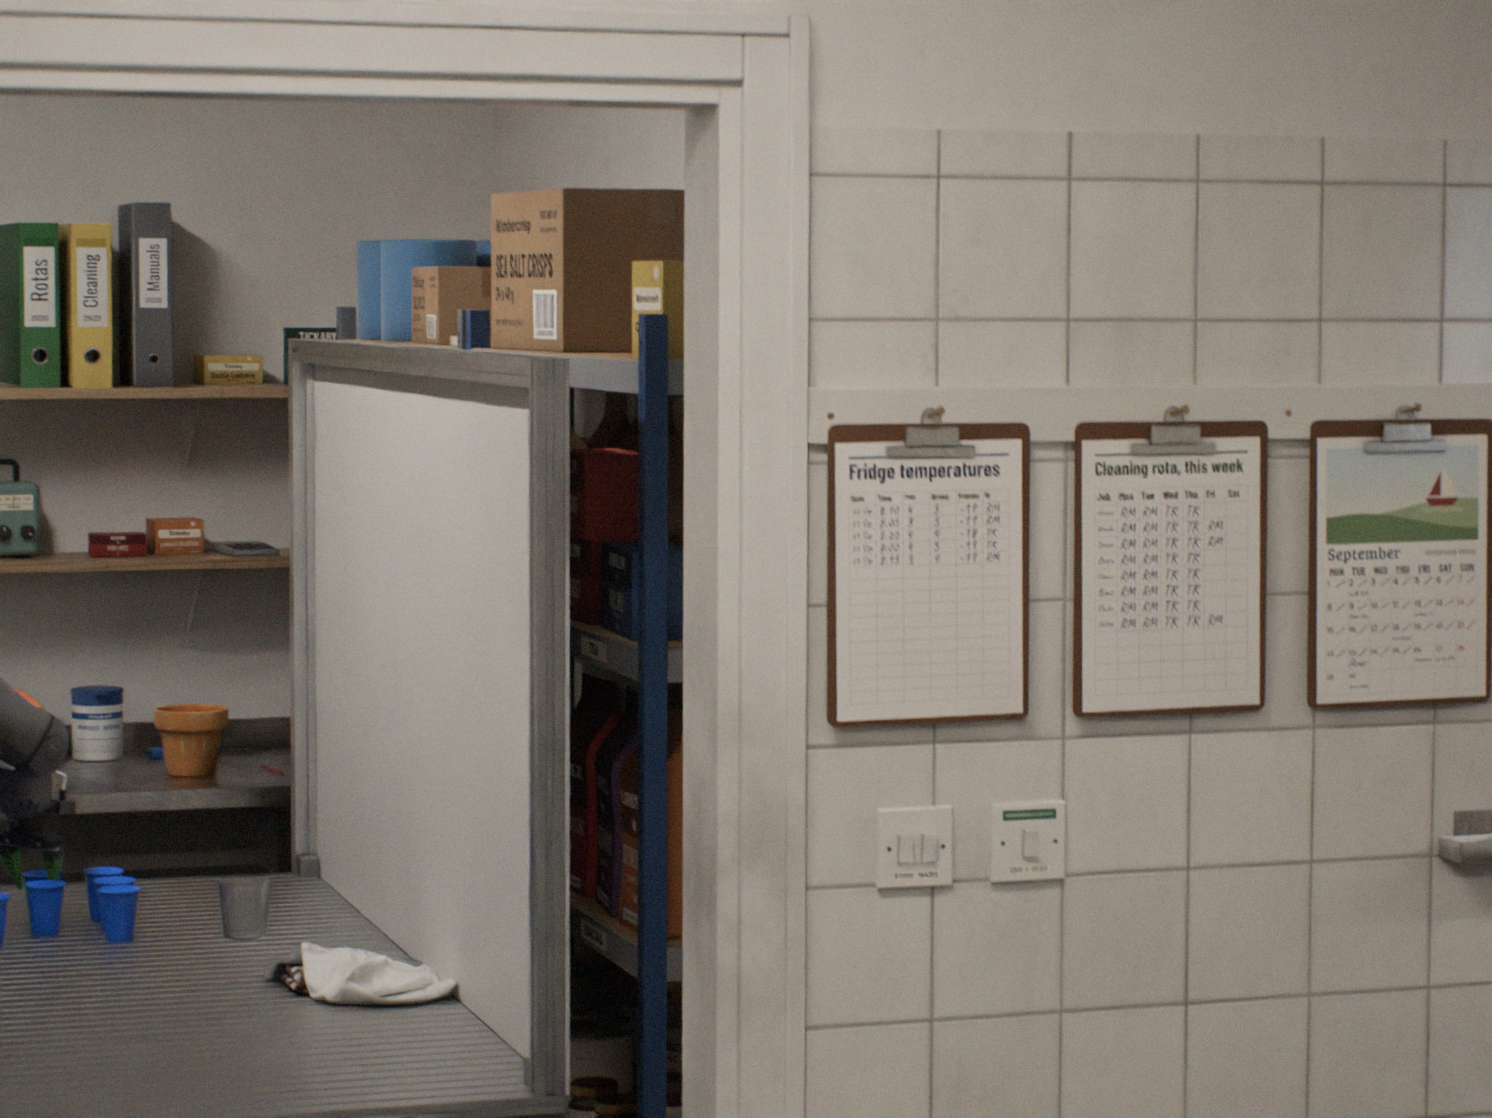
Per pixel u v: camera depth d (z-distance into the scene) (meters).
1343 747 3.839
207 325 7.060
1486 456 3.849
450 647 5.207
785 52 3.564
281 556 6.909
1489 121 3.843
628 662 4.623
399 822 5.599
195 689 7.109
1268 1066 3.840
